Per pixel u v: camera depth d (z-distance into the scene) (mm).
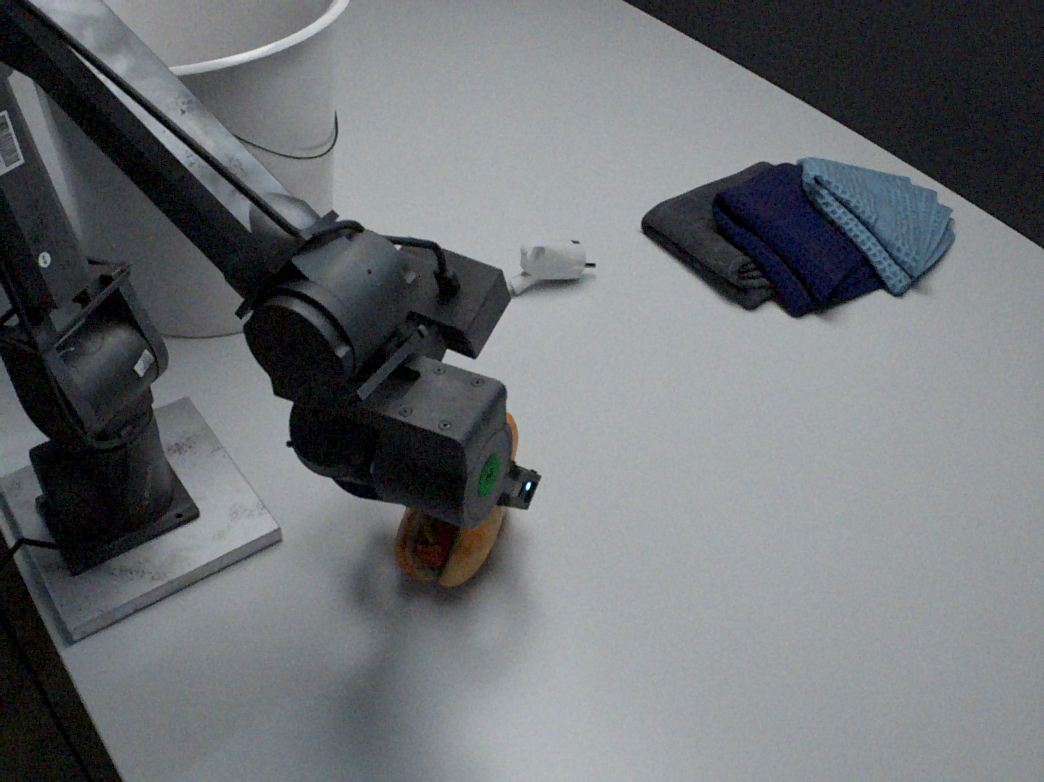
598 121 1211
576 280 997
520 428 857
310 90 824
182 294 881
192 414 834
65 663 681
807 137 1210
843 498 816
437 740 658
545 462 832
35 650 1660
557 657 706
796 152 1184
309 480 809
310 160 841
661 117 1225
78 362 651
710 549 776
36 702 1591
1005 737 666
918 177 1162
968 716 678
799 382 909
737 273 967
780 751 659
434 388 547
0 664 1635
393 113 1208
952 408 894
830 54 1210
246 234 505
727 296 990
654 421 869
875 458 848
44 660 1647
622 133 1194
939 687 695
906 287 999
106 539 707
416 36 1354
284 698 674
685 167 1148
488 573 754
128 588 712
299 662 694
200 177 500
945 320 980
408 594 738
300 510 787
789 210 1006
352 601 731
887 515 805
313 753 647
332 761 643
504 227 1054
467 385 548
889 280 994
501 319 953
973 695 690
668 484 820
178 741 646
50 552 729
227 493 778
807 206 1016
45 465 686
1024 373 930
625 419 869
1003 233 1091
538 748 657
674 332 950
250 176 517
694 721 674
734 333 952
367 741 655
